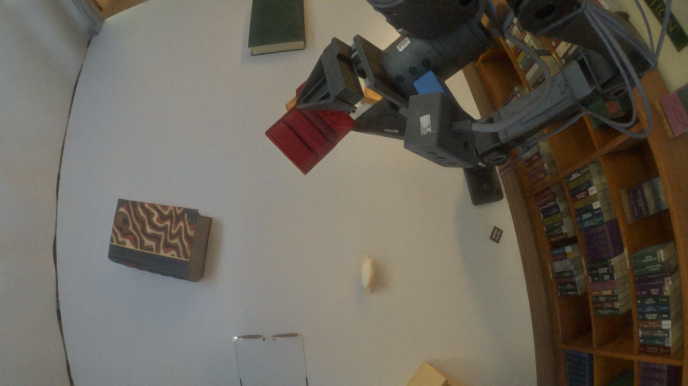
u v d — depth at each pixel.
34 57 0.539
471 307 0.582
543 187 1.379
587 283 1.092
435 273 0.603
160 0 0.834
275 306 0.590
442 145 0.237
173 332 0.573
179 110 0.708
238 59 0.744
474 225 0.627
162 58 0.758
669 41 0.631
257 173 0.662
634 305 0.783
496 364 0.547
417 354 0.561
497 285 0.592
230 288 0.599
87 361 0.542
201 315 0.584
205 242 0.616
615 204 0.897
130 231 0.555
